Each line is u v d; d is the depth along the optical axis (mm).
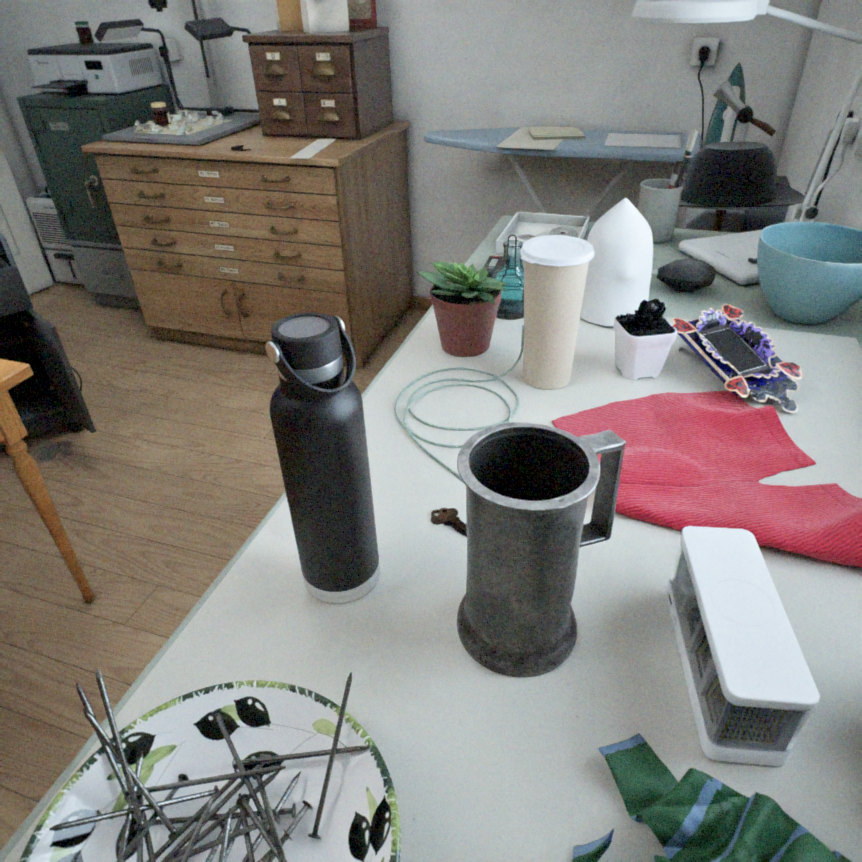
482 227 2924
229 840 413
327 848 423
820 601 589
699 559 526
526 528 448
